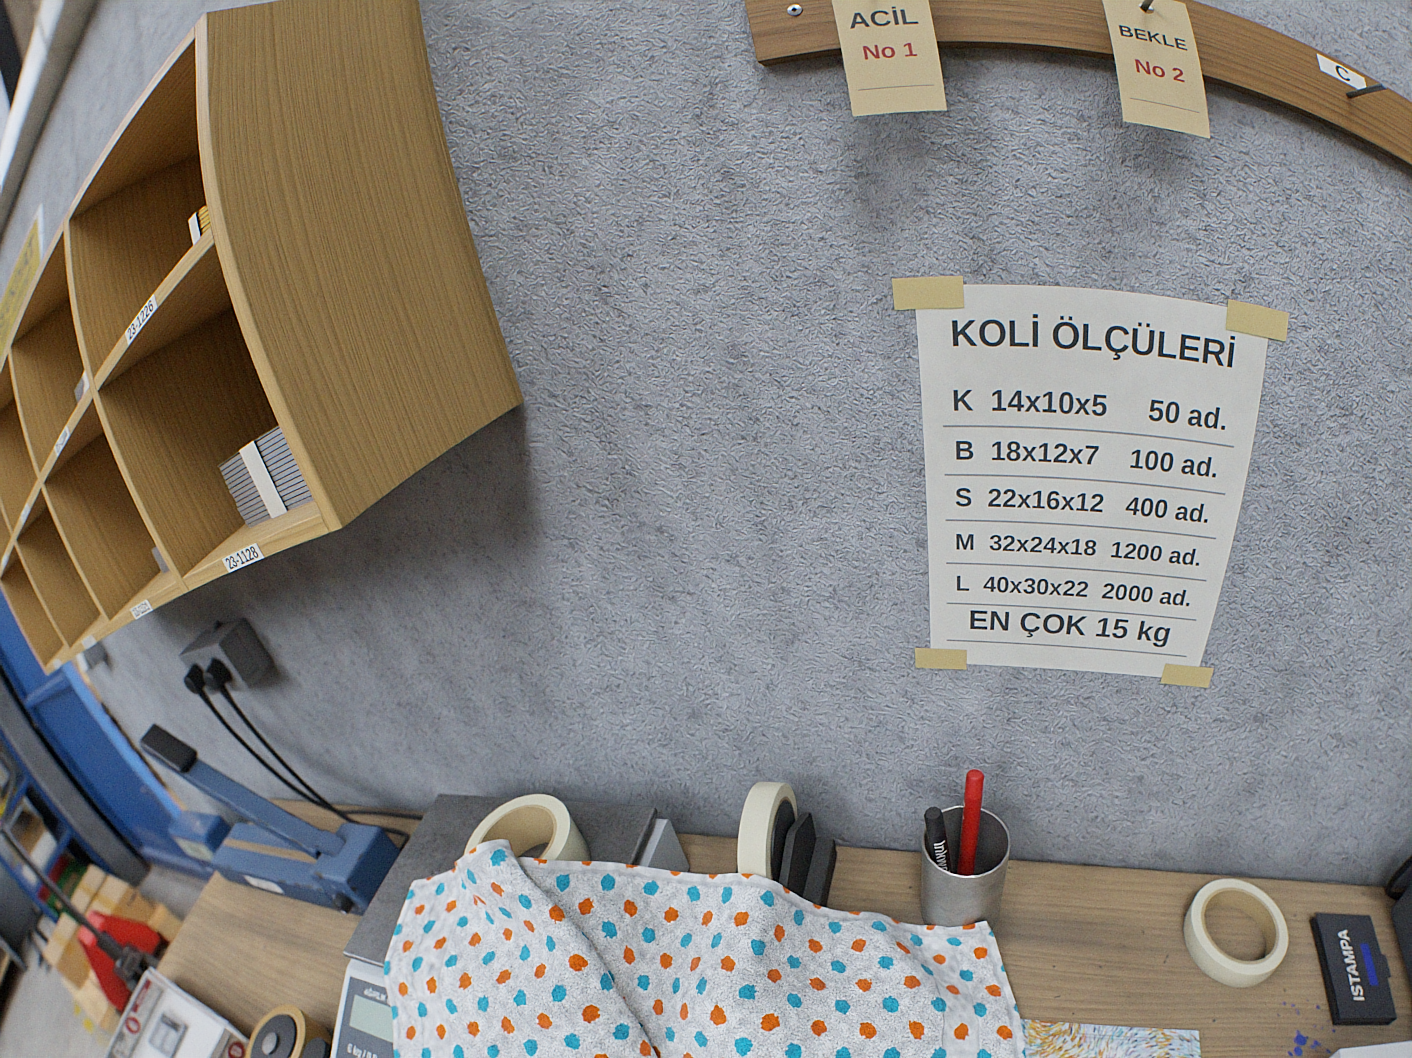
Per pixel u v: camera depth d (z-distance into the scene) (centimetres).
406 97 17.9
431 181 23.5
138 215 12.5
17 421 21.6
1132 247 23.6
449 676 60.7
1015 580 41.2
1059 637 43.6
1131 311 26.3
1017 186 22.9
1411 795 43.2
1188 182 19.5
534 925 48.4
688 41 18.5
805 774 60.6
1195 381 28.0
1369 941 46.8
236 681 60.9
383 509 46.1
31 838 175.1
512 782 72.2
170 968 70.4
